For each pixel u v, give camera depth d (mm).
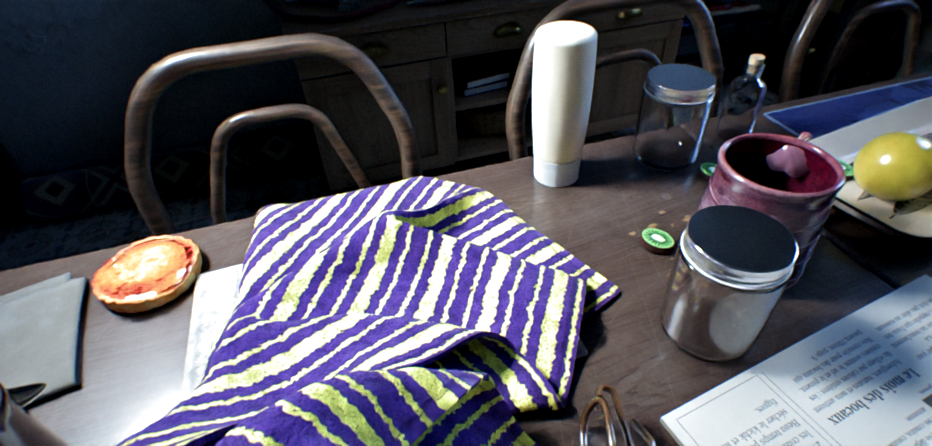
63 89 1716
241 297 432
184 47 1750
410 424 279
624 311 429
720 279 334
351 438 249
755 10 2019
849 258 466
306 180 1933
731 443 335
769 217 360
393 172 1749
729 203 407
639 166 590
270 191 1889
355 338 361
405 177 738
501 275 434
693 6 737
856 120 648
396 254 451
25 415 300
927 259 461
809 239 401
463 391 302
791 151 433
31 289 469
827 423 343
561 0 1545
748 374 373
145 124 612
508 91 1776
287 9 1544
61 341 419
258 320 363
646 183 564
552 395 354
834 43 887
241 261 494
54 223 1794
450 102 1676
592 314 428
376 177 1740
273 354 345
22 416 296
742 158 449
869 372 371
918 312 411
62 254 1666
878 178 485
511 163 605
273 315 392
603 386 339
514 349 387
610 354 397
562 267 463
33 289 469
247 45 605
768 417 348
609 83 1811
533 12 1553
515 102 717
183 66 592
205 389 308
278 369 338
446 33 1510
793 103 691
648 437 325
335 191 1872
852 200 513
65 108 1753
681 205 533
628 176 576
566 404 366
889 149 478
